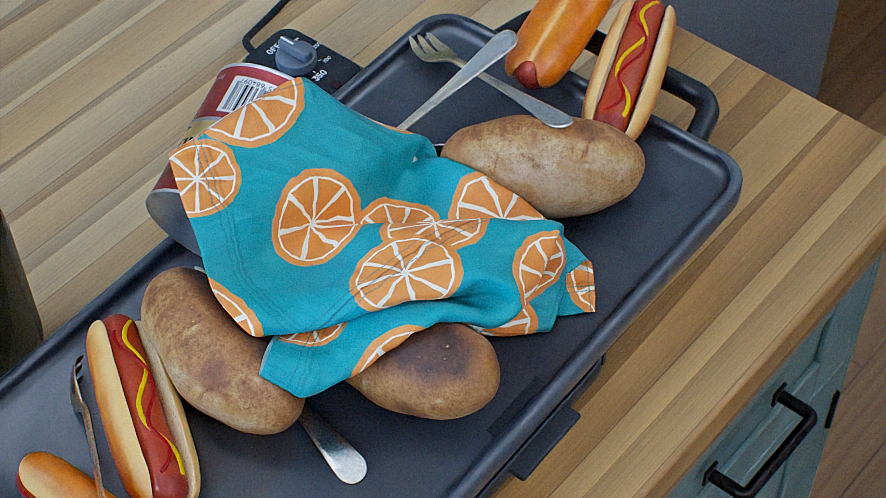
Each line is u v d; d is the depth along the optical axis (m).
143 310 0.981
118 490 0.955
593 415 1.052
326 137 1.014
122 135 1.218
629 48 1.131
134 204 1.174
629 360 1.079
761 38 2.314
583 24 1.151
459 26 1.198
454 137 1.062
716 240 1.144
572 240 1.072
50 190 1.183
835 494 2.048
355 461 0.961
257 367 0.935
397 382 0.943
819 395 1.341
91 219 1.165
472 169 1.041
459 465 0.962
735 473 1.246
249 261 0.973
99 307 1.032
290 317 0.950
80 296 1.120
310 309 0.952
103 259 1.141
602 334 1.010
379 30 1.287
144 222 1.162
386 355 0.948
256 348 0.944
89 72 1.261
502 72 1.173
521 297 0.965
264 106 1.001
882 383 2.155
